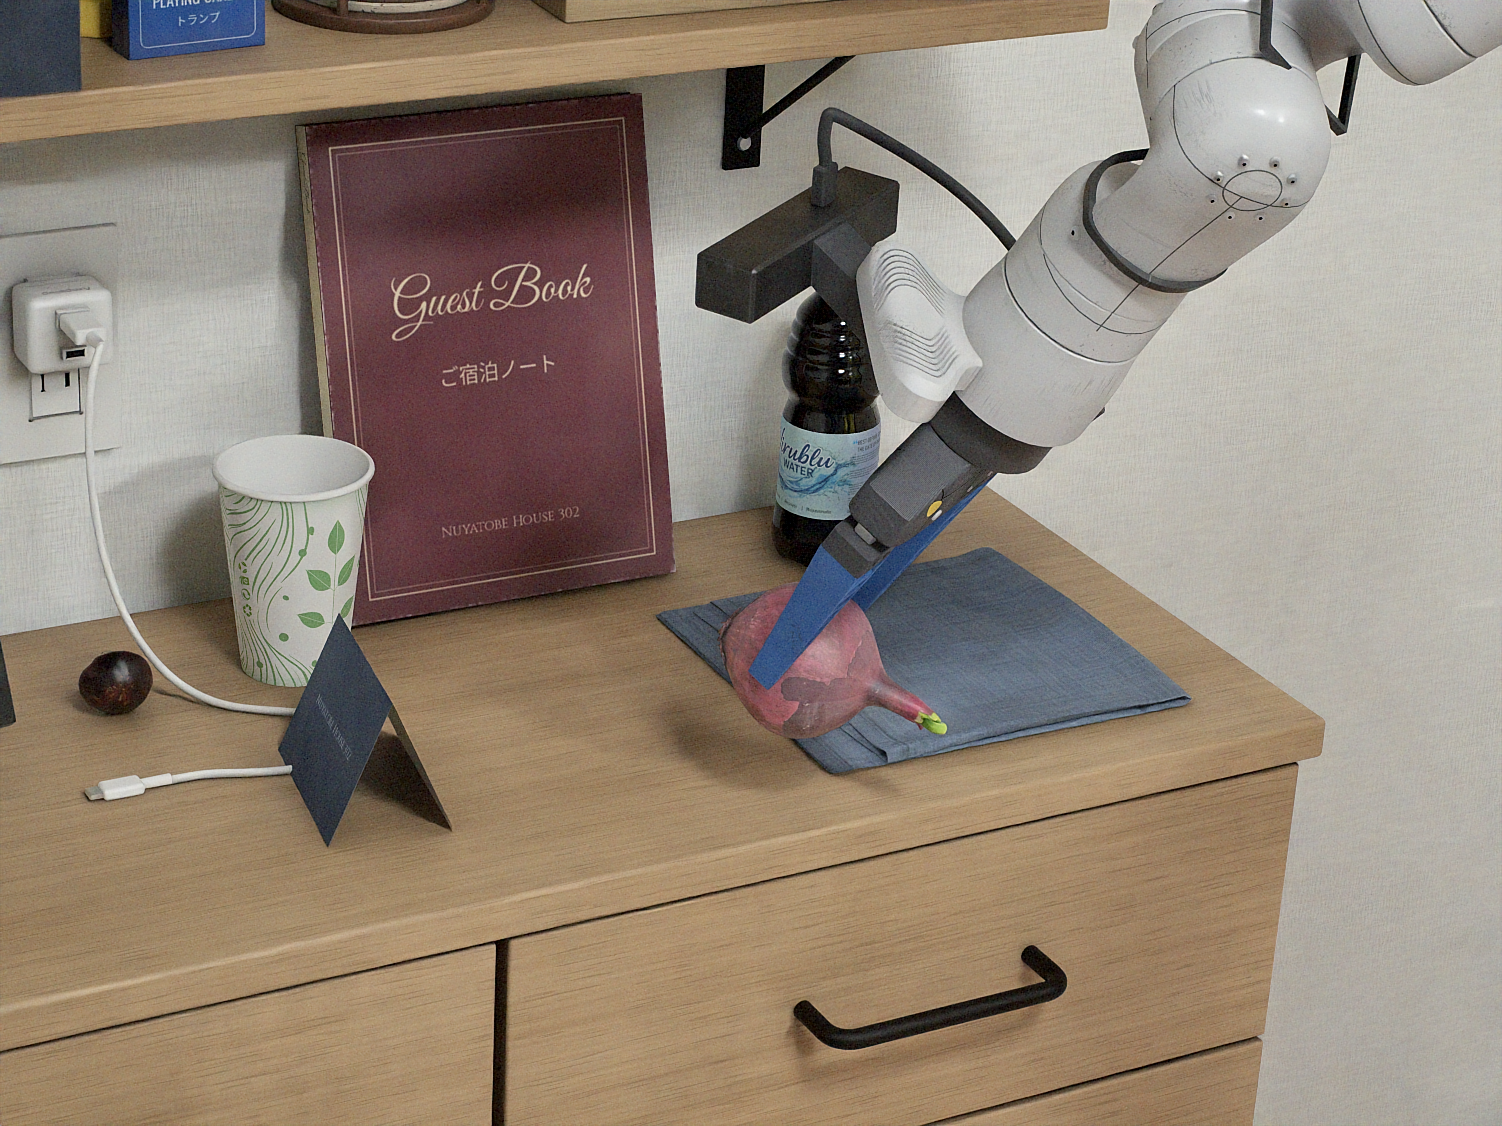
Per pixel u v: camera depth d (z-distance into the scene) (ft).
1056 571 6.325
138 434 5.898
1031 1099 5.872
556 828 5.352
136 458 5.914
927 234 6.523
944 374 4.742
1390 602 7.482
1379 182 7.009
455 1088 5.258
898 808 5.467
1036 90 6.516
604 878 5.226
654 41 5.346
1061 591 6.246
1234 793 5.809
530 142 5.959
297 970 5.019
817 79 5.948
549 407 6.048
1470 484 7.460
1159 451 7.004
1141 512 7.044
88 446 5.512
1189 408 6.998
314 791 5.361
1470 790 7.833
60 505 5.880
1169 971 5.899
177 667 5.791
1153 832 5.754
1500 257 7.247
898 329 4.762
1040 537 6.462
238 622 5.744
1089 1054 5.883
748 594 6.137
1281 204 4.484
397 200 5.863
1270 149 4.415
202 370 5.910
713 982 5.422
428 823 5.346
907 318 4.777
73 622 5.977
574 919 5.226
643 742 5.628
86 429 5.500
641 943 5.323
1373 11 4.364
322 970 5.040
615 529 6.141
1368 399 7.223
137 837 5.261
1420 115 6.992
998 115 6.496
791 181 6.332
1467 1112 8.262
